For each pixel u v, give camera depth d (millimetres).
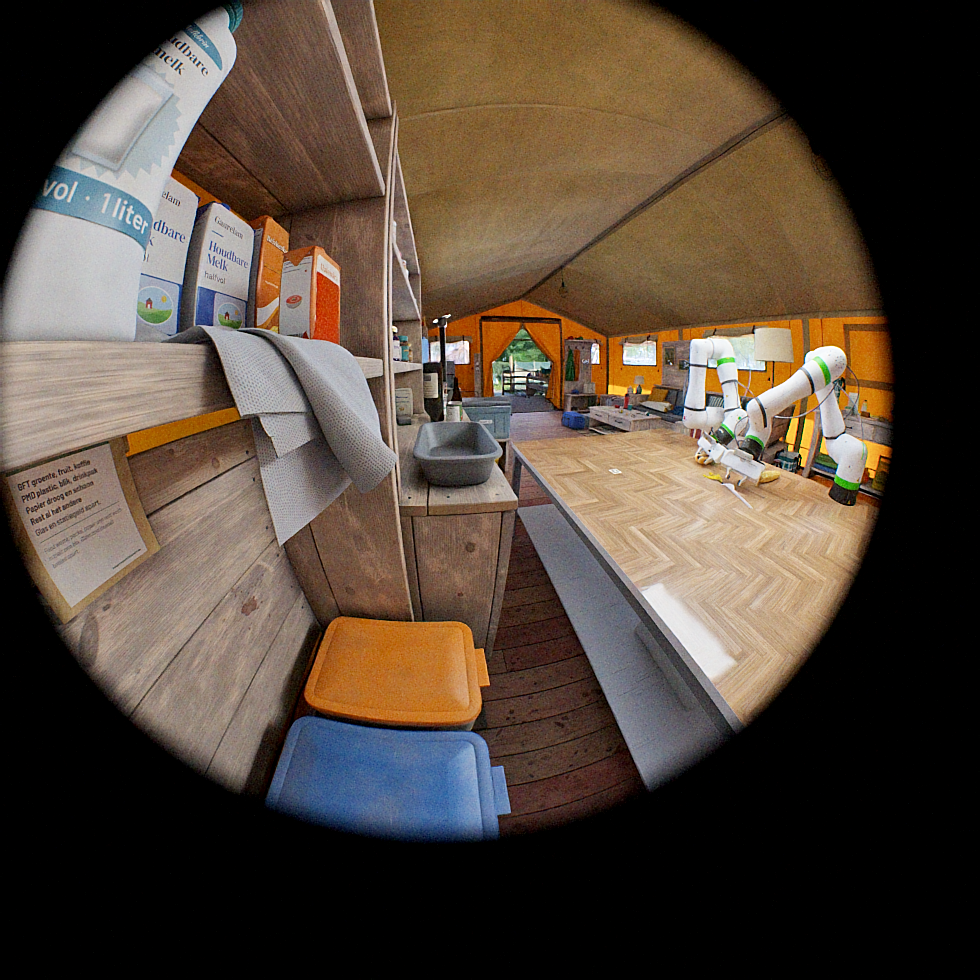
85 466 81
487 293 3976
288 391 101
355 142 218
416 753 131
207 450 282
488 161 890
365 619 449
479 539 502
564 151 838
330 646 350
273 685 220
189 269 160
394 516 435
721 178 695
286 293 219
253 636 250
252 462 392
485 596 529
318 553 452
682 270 2004
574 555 999
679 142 588
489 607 536
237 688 146
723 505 480
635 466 941
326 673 278
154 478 177
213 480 286
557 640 697
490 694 495
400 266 608
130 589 88
